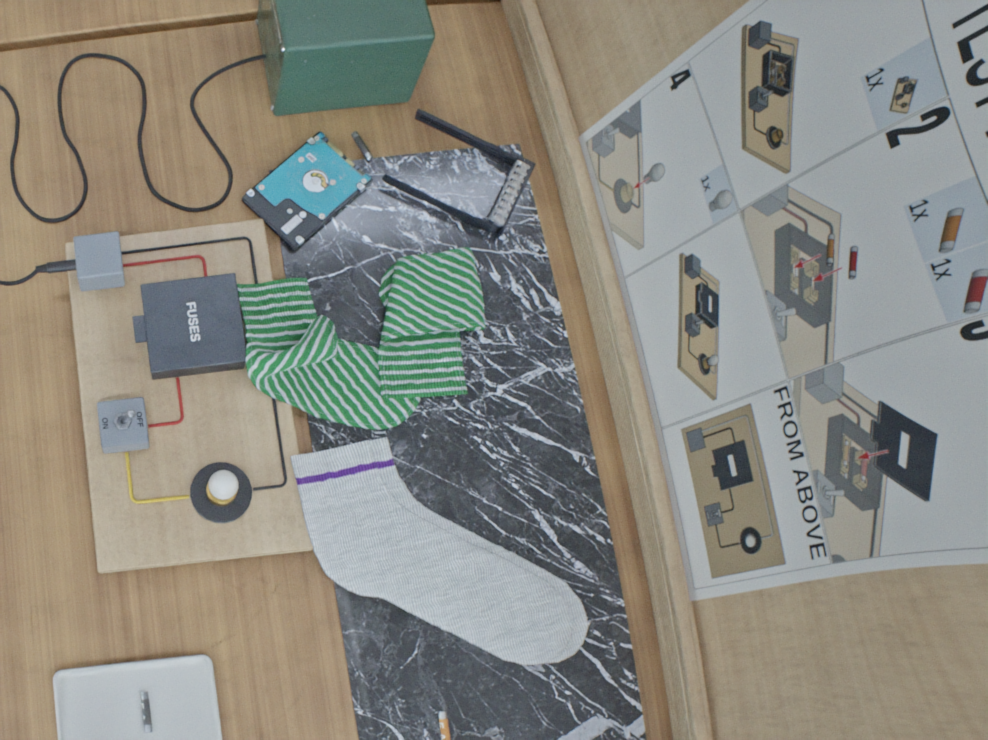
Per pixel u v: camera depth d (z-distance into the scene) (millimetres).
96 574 767
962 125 507
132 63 871
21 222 841
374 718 727
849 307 557
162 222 833
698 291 682
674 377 713
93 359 791
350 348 792
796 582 605
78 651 754
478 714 723
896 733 543
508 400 776
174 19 880
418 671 733
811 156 574
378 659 736
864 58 546
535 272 800
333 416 778
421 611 738
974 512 502
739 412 651
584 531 749
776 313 612
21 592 767
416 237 813
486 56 853
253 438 768
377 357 789
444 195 820
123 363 789
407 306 786
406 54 766
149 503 761
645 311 739
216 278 774
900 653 537
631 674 721
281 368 749
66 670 735
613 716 715
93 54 871
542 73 806
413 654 736
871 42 543
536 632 728
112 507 762
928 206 516
